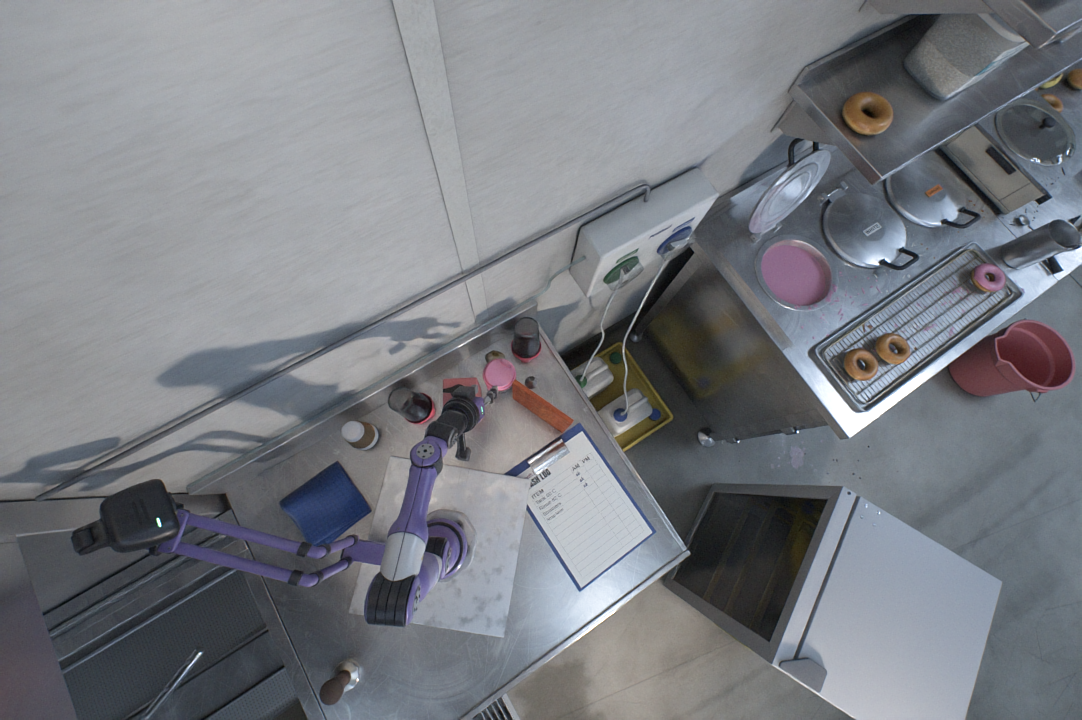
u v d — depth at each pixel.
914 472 2.108
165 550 0.711
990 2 0.593
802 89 0.871
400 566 0.616
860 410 1.224
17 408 0.493
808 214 1.364
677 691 1.787
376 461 1.095
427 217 0.604
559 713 1.737
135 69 0.294
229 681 1.029
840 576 1.142
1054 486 2.139
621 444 2.009
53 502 0.687
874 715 1.060
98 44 0.274
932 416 2.193
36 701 0.519
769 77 0.802
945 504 2.076
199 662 1.037
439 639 1.000
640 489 1.122
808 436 2.119
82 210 0.352
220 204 0.414
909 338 1.286
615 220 0.908
